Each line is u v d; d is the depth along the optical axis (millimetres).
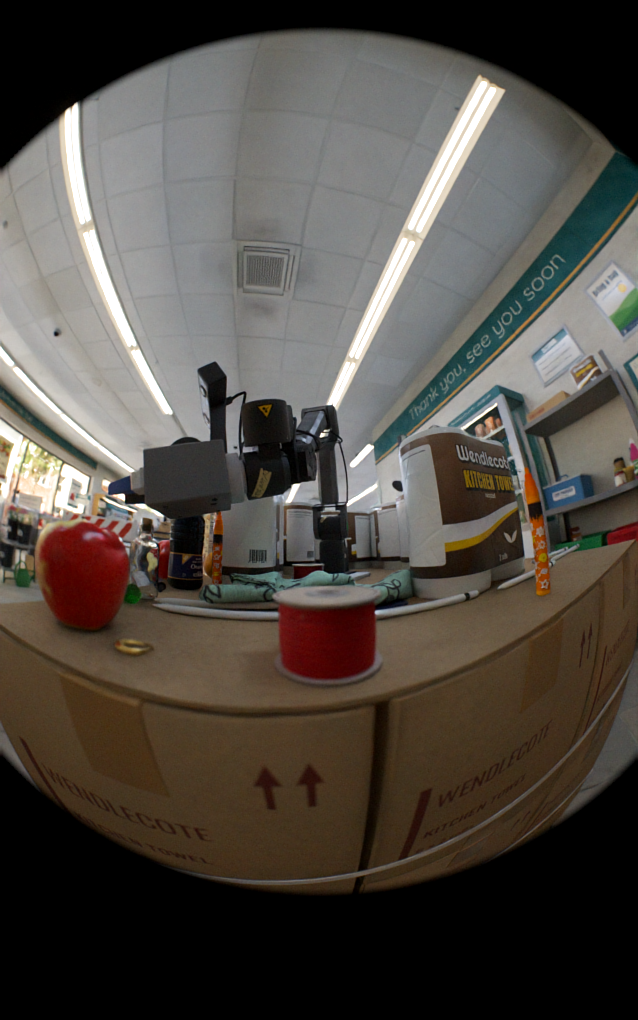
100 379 2905
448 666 92
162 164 688
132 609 170
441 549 264
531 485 194
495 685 82
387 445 4305
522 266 1363
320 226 1484
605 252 526
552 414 1124
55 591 81
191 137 549
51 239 754
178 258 1578
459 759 60
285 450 335
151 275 1660
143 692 59
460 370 2464
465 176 856
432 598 255
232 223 1376
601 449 969
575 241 725
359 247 1672
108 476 6930
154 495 201
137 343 2116
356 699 77
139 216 1051
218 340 2665
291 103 431
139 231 1187
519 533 298
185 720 56
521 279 1416
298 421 4647
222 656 117
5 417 2326
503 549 275
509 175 685
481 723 71
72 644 69
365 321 2165
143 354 2373
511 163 568
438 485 289
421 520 295
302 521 732
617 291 584
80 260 1160
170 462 217
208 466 230
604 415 933
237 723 61
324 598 118
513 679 84
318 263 1839
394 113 474
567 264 903
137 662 82
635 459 601
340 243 1641
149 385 2840
